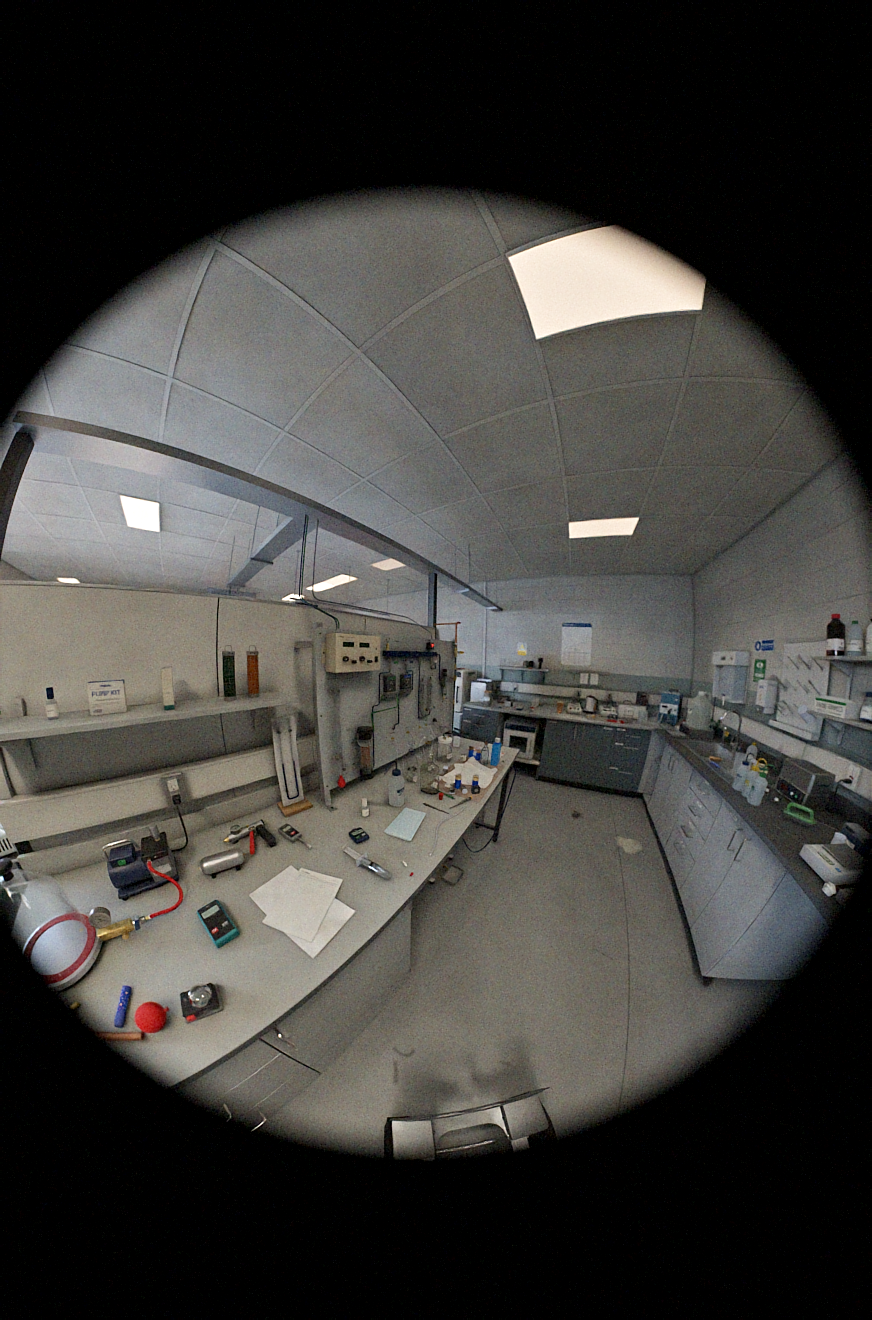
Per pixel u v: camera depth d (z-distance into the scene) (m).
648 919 0.713
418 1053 0.325
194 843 0.534
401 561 1.672
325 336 0.390
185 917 0.291
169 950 0.198
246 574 1.707
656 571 2.108
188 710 0.494
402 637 1.276
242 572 1.646
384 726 1.203
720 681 1.323
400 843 0.739
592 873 1.198
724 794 0.660
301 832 0.734
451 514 1.774
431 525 1.981
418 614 4.411
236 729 0.770
